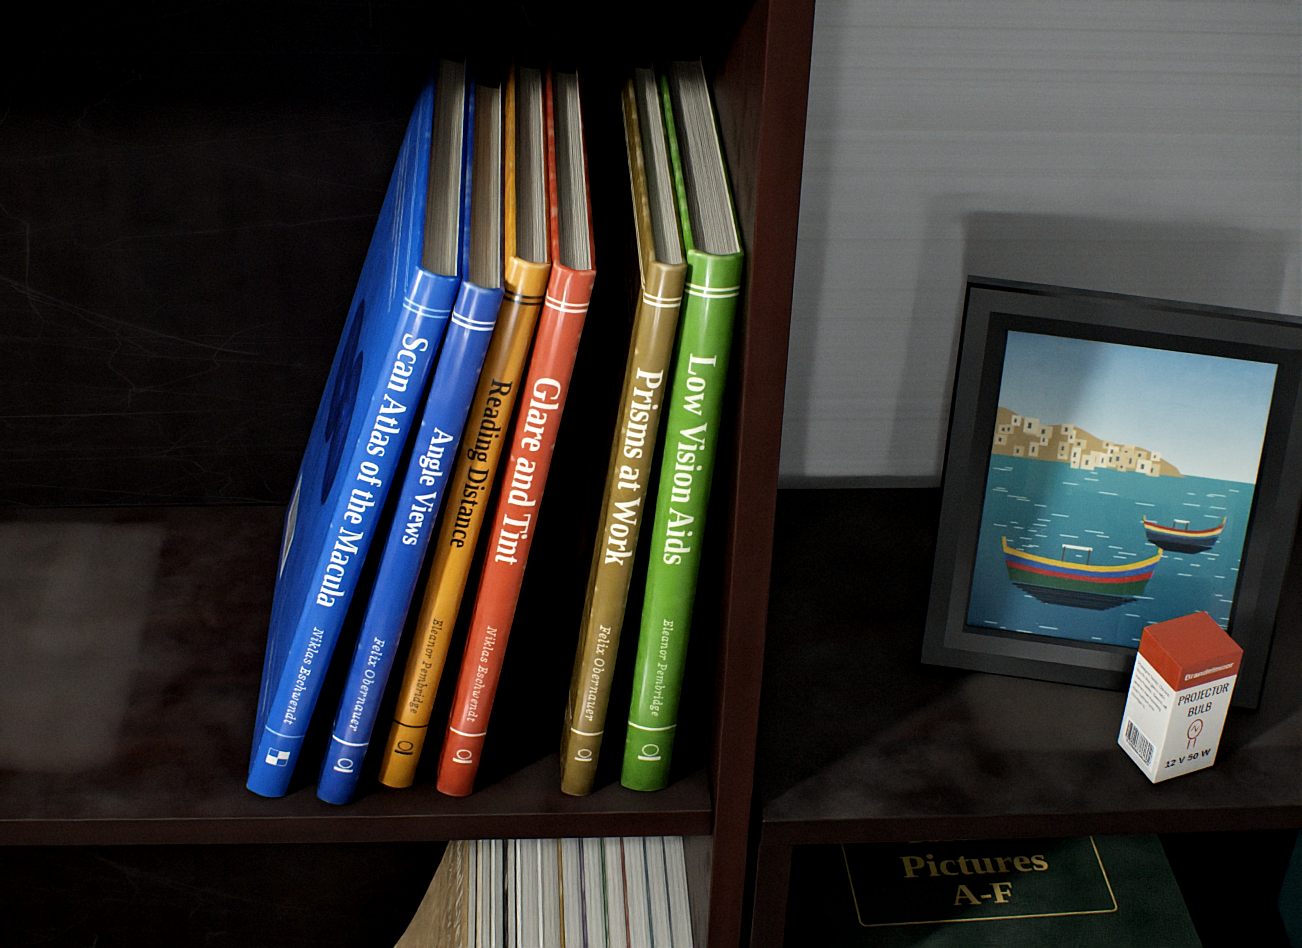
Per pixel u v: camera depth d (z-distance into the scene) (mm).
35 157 1067
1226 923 1363
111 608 1121
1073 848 1242
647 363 868
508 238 866
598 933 1150
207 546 1170
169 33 1032
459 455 902
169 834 995
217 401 1162
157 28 1030
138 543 1171
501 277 850
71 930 1405
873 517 1215
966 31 1094
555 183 904
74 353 1138
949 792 1023
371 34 1040
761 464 884
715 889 1034
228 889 1390
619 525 916
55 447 1173
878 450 1250
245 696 1065
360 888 1397
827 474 1258
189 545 1171
